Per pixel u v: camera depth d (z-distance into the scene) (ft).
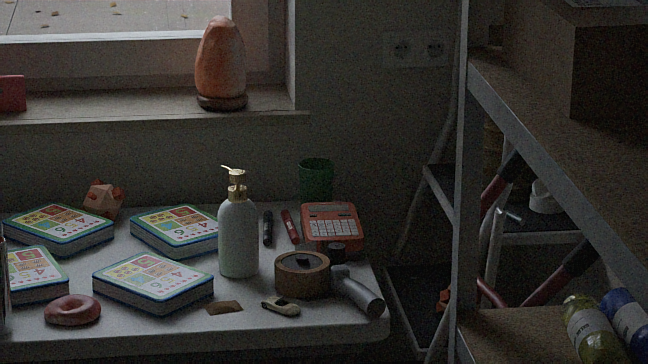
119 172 9.593
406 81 9.639
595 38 4.678
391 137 9.768
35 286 8.045
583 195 4.162
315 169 9.470
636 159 4.388
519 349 5.730
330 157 9.759
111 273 8.216
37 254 8.474
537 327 5.920
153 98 9.837
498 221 8.043
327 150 9.738
